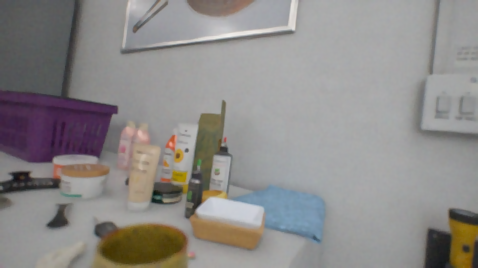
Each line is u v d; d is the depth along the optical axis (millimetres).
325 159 651
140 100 1102
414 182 545
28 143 731
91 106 832
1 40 1177
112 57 1265
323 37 686
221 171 586
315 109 678
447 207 512
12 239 310
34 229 342
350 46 645
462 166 506
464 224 432
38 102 701
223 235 361
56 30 1377
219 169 587
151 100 1060
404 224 547
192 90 935
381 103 594
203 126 661
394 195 562
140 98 1104
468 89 489
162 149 992
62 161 582
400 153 564
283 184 706
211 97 882
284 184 705
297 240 412
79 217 398
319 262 633
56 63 1392
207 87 896
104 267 158
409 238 540
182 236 214
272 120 745
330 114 656
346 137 629
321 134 663
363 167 601
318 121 671
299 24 729
